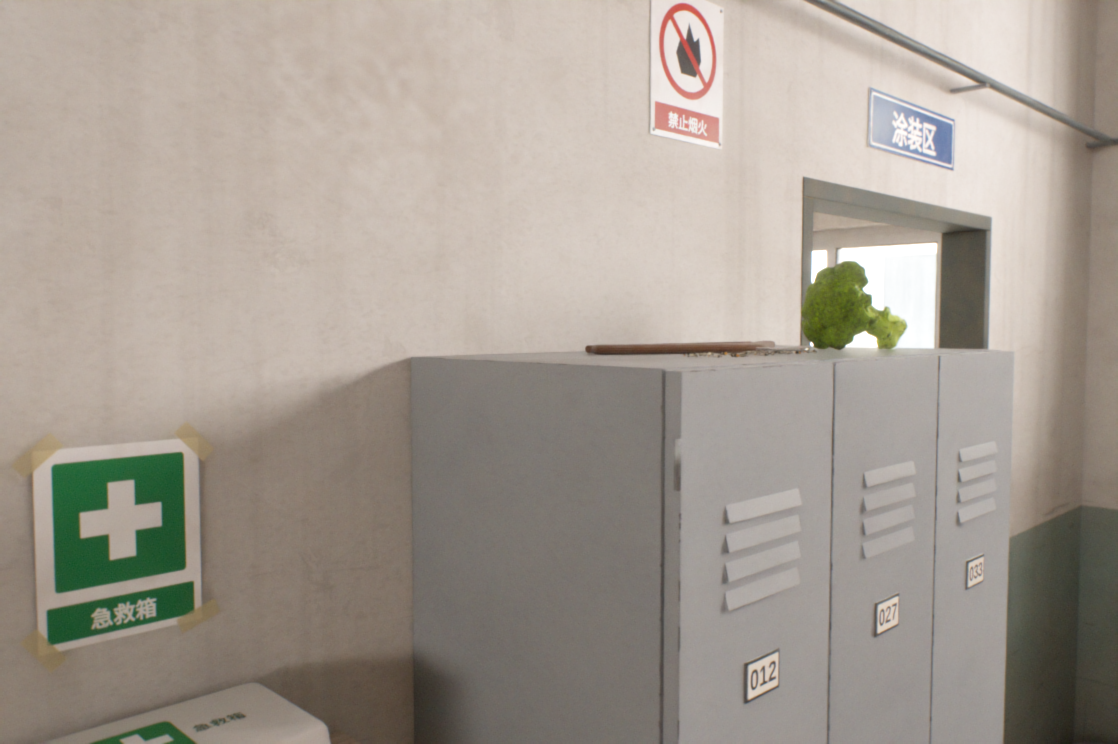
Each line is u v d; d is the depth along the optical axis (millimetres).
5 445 858
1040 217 2809
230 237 1004
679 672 882
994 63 2504
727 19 1632
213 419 998
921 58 2186
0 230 848
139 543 944
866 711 1162
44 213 874
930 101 2231
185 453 974
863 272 1431
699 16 1571
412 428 1179
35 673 884
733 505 934
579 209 1386
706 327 1625
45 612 884
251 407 1029
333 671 1117
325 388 1094
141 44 930
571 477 974
